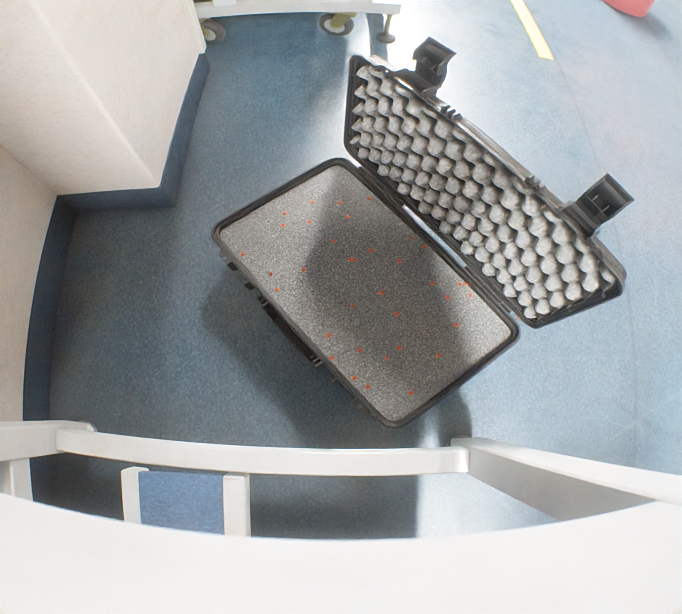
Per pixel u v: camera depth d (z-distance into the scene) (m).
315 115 1.026
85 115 0.581
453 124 0.542
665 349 0.884
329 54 1.091
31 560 0.129
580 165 1.008
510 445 0.624
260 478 0.809
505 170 0.528
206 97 1.044
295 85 1.055
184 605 0.121
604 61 1.140
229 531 0.626
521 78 1.087
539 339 0.889
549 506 0.380
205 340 0.879
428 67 0.493
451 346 0.754
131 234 0.938
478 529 0.782
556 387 0.862
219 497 0.641
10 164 0.667
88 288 0.904
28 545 0.145
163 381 0.855
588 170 1.005
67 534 0.174
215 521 0.627
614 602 0.102
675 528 0.161
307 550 0.200
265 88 1.051
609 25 1.216
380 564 0.179
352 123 0.735
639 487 0.257
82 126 0.611
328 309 0.768
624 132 1.050
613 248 0.948
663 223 0.973
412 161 0.679
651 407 0.848
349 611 0.127
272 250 0.794
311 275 0.783
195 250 0.929
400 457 0.665
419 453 0.667
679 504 0.199
